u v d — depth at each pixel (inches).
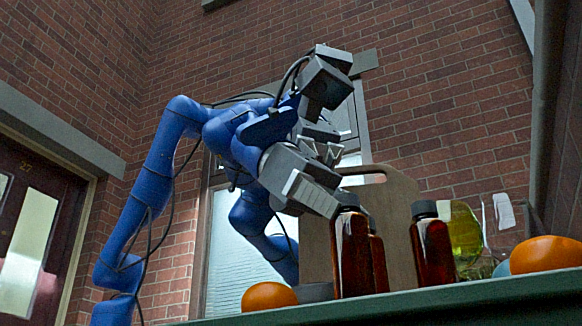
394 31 108.81
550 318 12.91
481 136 86.28
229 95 124.42
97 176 122.46
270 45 126.85
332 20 120.42
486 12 99.52
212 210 111.22
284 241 43.00
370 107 101.17
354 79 108.49
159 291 102.78
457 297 13.70
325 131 27.78
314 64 22.39
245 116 28.12
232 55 132.33
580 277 12.56
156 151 41.22
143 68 147.05
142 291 104.98
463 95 92.21
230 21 140.97
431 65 99.27
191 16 152.41
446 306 13.74
